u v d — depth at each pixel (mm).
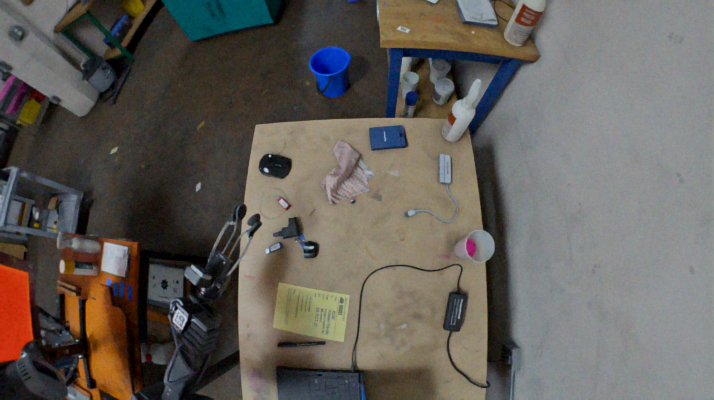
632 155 414
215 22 1769
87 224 1481
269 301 674
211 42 1971
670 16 231
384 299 675
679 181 287
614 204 479
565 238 679
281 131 822
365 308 669
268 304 671
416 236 722
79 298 751
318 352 634
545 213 795
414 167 780
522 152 942
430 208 744
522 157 944
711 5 146
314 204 752
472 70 1389
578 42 533
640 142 385
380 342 641
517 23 651
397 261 704
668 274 300
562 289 670
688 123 253
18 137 1903
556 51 642
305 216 742
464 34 743
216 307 1338
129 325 738
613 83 441
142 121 1745
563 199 695
